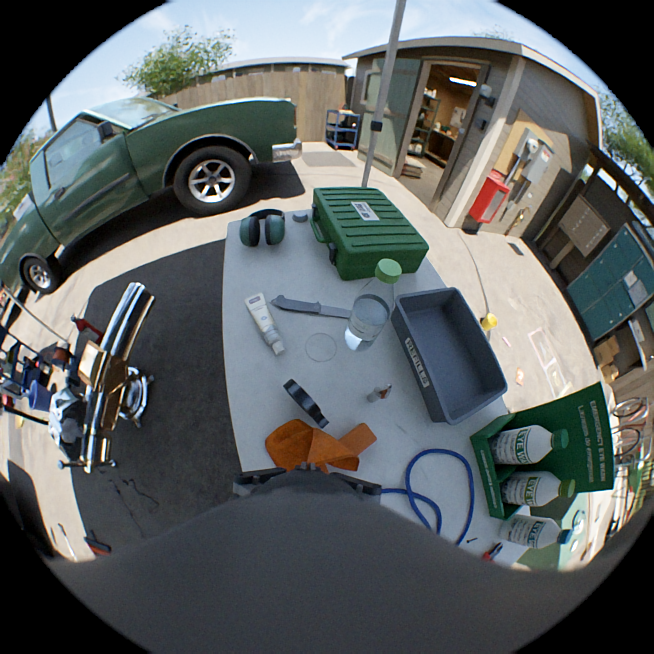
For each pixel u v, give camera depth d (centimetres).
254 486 13.2
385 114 194.3
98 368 58.6
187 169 122.9
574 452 15.7
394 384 39.2
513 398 115.3
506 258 201.5
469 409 32.1
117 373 73.4
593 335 149.2
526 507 24.8
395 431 35.0
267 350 40.2
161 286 133.0
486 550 20.7
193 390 101.7
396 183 254.3
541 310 166.8
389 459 32.4
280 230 49.0
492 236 223.1
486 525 24.4
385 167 262.1
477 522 25.1
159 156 97.3
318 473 10.5
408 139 206.3
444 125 320.2
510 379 122.5
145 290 88.6
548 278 207.9
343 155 304.9
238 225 58.5
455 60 58.1
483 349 38.8
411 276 53.5
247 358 39.0
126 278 134.6
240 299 45.2
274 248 53.9
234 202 174.6
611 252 90.6
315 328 43.4
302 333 42.6
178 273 140.2
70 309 110.5
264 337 39.5
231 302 44.6
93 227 108.8
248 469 29.5
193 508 70.0
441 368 41.2
